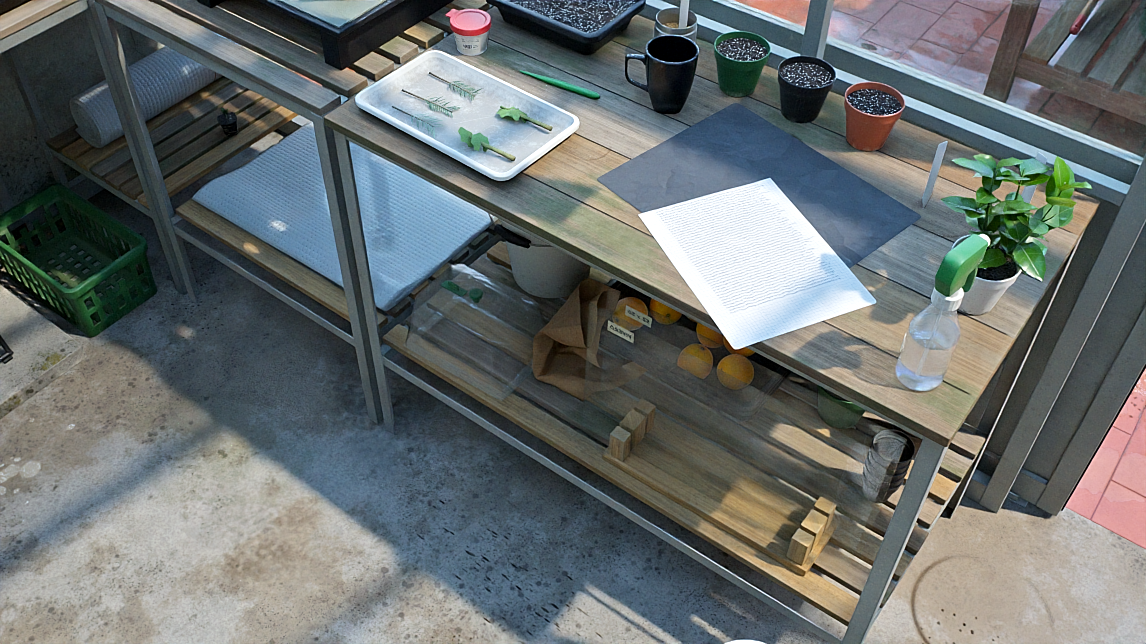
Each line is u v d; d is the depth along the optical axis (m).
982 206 1.340
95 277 2.393
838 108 1.751
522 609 2.022
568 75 1.808
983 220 1.384
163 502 2.177
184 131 2.592
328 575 2.068
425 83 1.787
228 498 2.186
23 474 2.220
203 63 1.892
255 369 2.422
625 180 1.620
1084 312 1.773
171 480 2.214
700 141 1.686
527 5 1.861
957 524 2.154
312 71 1.813
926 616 2.015
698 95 1.772
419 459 2.257
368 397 2.267
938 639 1.982
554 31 1.844
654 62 1.659
